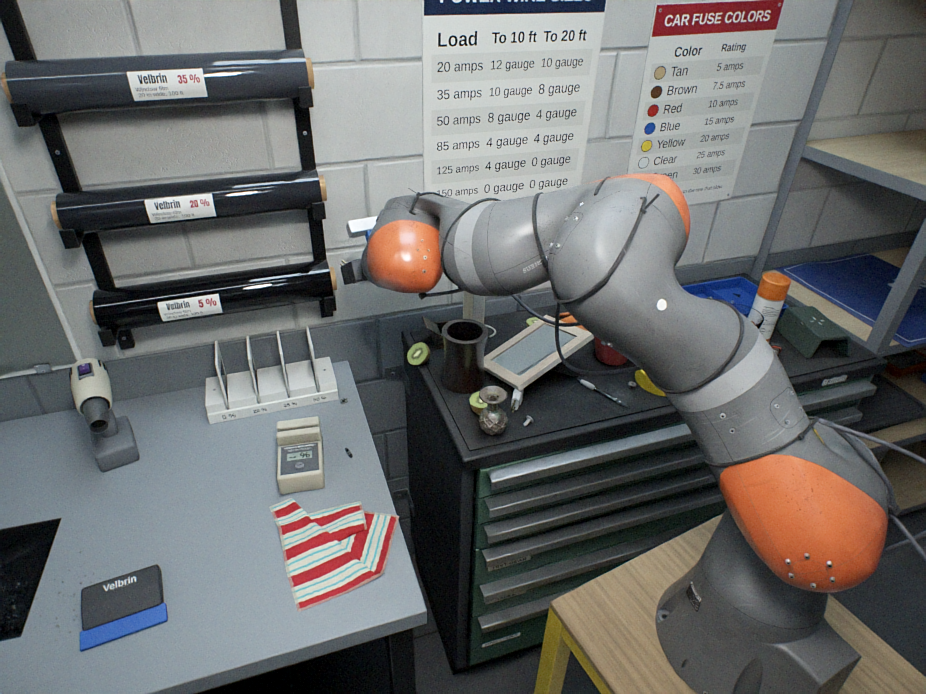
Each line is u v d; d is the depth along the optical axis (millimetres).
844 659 803
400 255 914
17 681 887
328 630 954
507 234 777
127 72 995
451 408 1290
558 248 672
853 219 1894
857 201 1856
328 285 1312
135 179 1191
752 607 823
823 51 1525
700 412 714
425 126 1308
